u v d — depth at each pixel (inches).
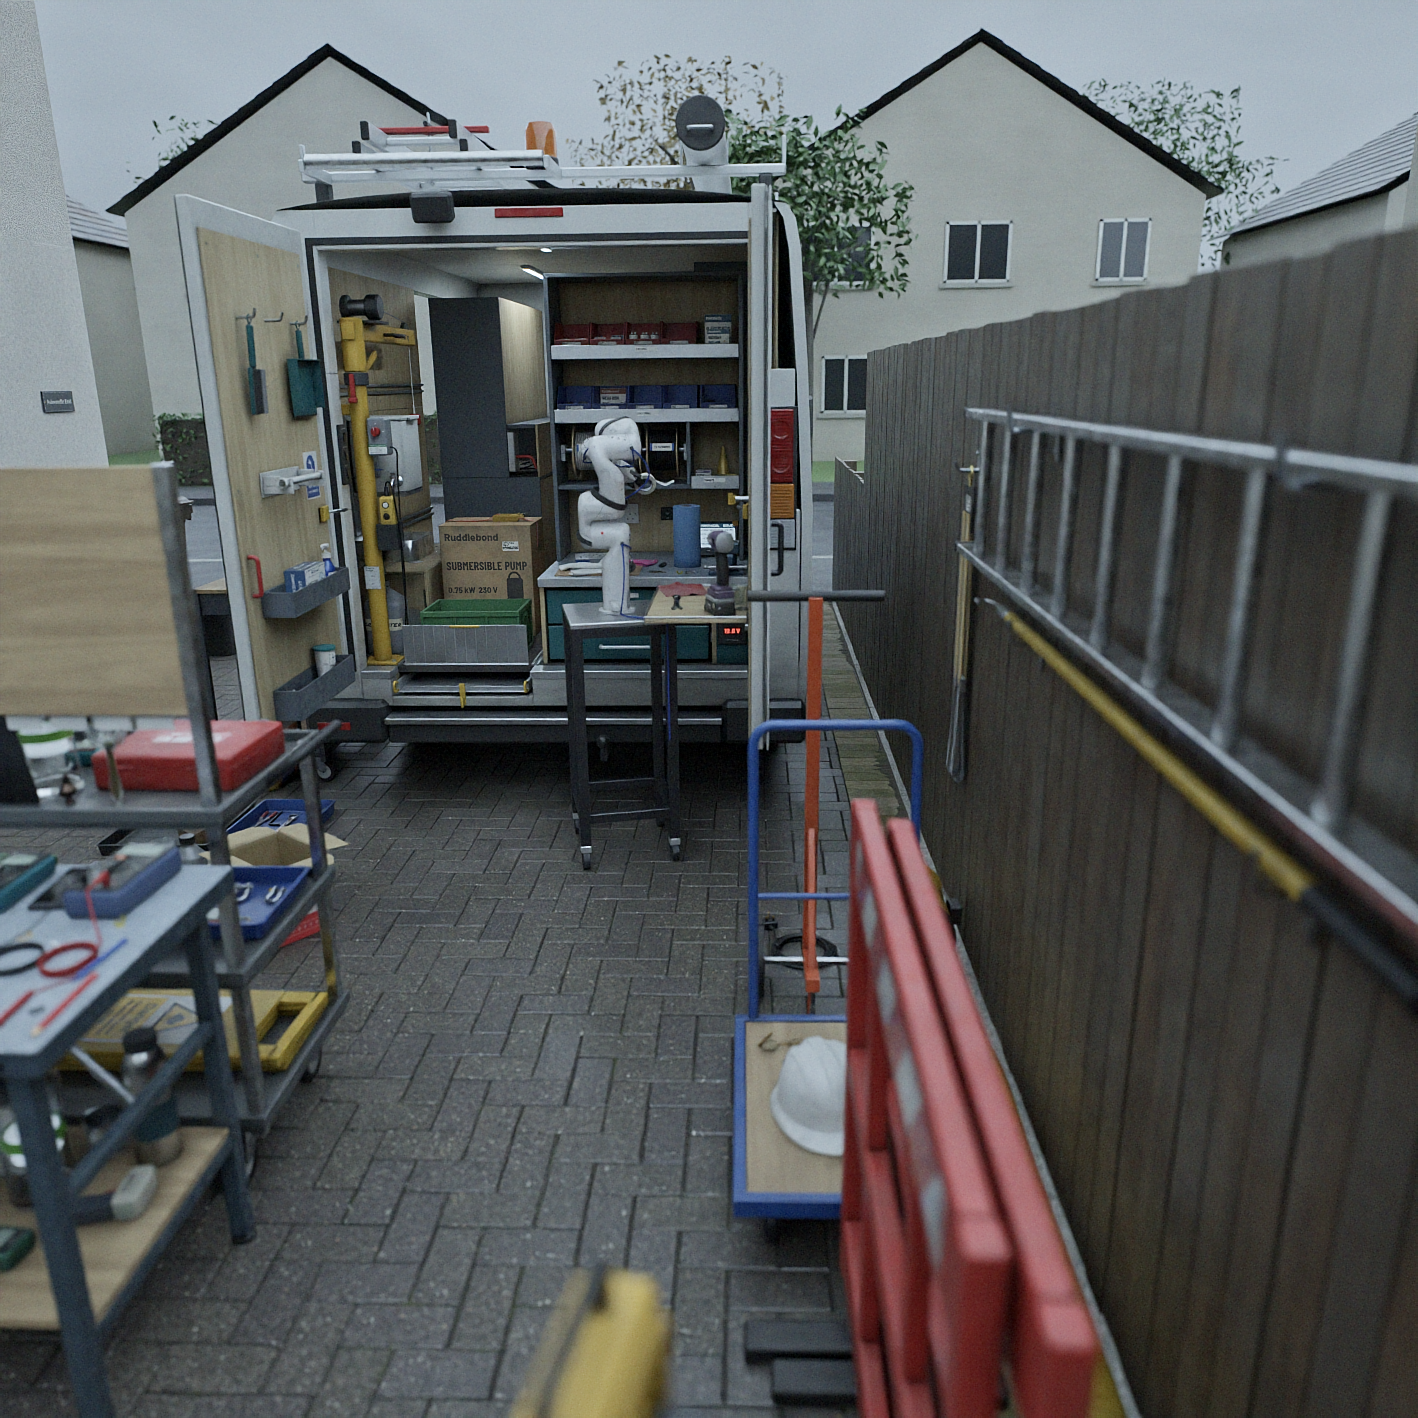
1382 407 43.40
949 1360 37.22
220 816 84.12
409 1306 82.49
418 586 191.10
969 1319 35.43
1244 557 49.58
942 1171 38.98
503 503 223.49
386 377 196.03
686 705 171.65
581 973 128.49
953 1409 36.70
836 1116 89.53
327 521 159.01
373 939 136.90
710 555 188.83
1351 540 45.65
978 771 121.17
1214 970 59.32
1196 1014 61.72
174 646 81.06
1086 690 75.29
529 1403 23.37
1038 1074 95.65
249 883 103.33
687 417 178.64
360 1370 77.16
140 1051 79.00
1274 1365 52.49
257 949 93.52
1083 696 75.96
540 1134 101.16
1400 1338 42.18
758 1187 85.12
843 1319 80.92
